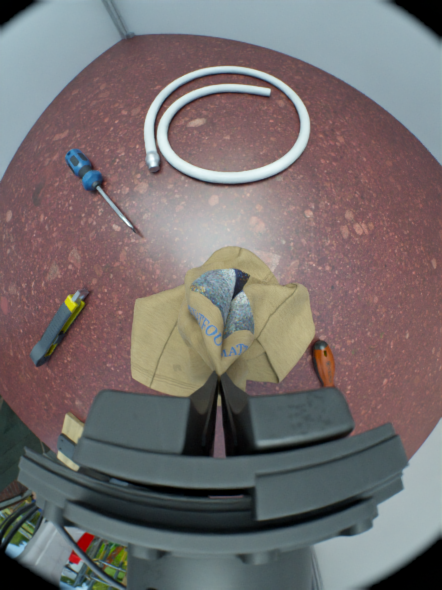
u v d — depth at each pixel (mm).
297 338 239
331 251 244
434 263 228
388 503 182
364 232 239
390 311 240
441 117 115
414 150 218
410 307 236
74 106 261
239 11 138
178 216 255
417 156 218
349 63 168
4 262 283
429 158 214
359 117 226
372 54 112
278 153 243
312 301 248
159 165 254
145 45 244
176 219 256
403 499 152
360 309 244
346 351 247
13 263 281
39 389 288
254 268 240
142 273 261
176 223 256
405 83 120
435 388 233
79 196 265
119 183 259
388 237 236
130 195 259
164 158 254
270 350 237
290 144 241
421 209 226
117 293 265
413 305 235
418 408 237
